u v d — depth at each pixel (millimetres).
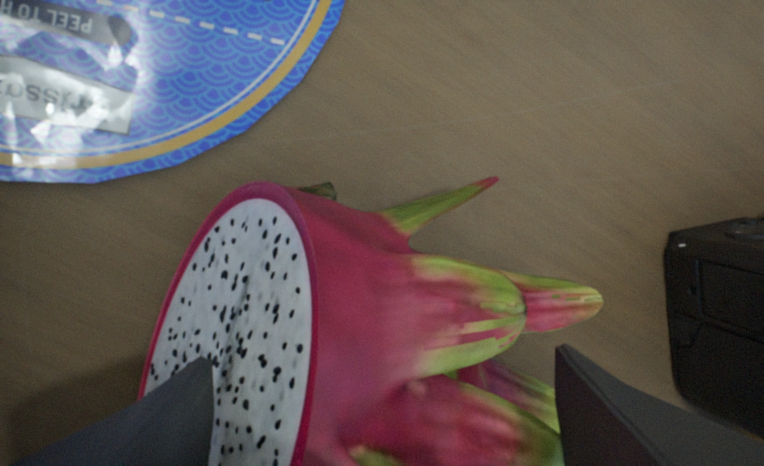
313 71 230
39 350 211
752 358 248
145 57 212
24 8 201
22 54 201
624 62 268
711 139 285
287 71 226
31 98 203
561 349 177
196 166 221
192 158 220
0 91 200
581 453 160
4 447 210
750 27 286
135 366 220
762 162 294
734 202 291
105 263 215
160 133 215
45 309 210
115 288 216
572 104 262
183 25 215
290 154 230
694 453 123
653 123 275
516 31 253
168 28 213
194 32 216
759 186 295
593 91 265
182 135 217
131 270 217
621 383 154
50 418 213
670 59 275
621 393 148
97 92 208
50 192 208
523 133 257
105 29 208
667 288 282
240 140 225
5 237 205
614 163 271
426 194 247
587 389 155
